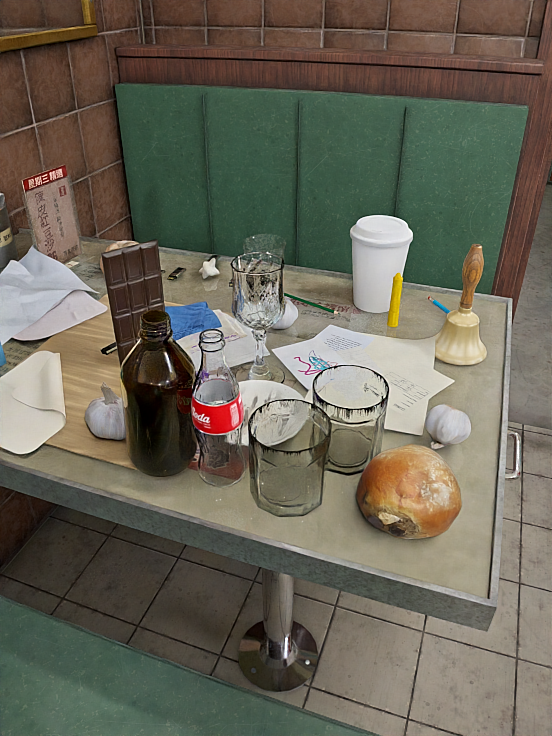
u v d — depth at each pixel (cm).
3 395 74.7
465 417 64.8
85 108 138.8
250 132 139.6
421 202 134.5
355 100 127.8
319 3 136.2
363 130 130.5
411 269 144.1
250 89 134.9
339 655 123.6
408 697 115.8
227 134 141.8
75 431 69.2
